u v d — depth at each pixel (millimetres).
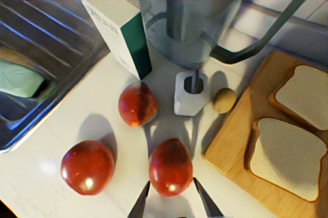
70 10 366
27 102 288
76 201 225
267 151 209
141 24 185
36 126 265
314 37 262
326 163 214
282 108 234
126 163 241
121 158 244
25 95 276
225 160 218
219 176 229
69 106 278
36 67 314
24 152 253
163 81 289
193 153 242
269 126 220
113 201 223
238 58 211
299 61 270
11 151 254
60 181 235
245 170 213
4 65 276
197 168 234
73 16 362
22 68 274
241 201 217
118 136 256
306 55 291
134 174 235
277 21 146
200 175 231
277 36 290
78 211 221
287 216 194
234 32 324
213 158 220
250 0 279
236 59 214
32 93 284
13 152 253
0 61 280
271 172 200
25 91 271
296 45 285
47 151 252
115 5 173
